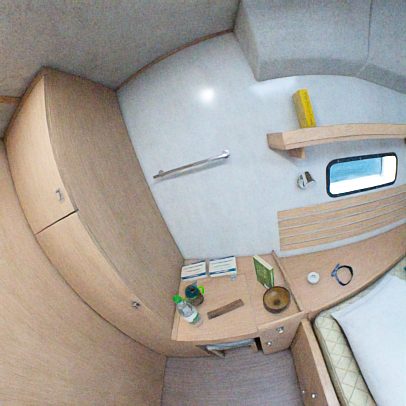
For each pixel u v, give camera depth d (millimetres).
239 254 884
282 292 549
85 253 376
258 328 449
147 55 426
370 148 428
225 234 840
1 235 180
